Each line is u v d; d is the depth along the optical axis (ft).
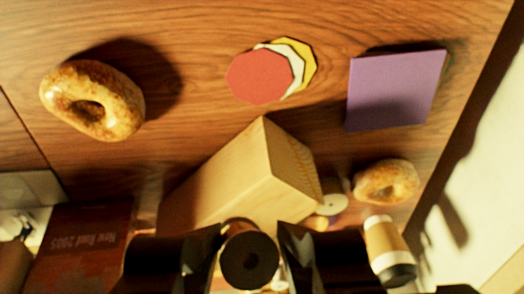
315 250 0.395
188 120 1.258
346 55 1.148
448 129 1.456
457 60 1.213
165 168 1.415
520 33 1.342
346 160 1.514
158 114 1.222
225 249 0.533
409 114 1.305
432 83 1.214
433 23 1.101
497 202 1.533
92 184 1.430
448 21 1.101
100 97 1.015
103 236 1.358
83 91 0.989
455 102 1.353
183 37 1.036
